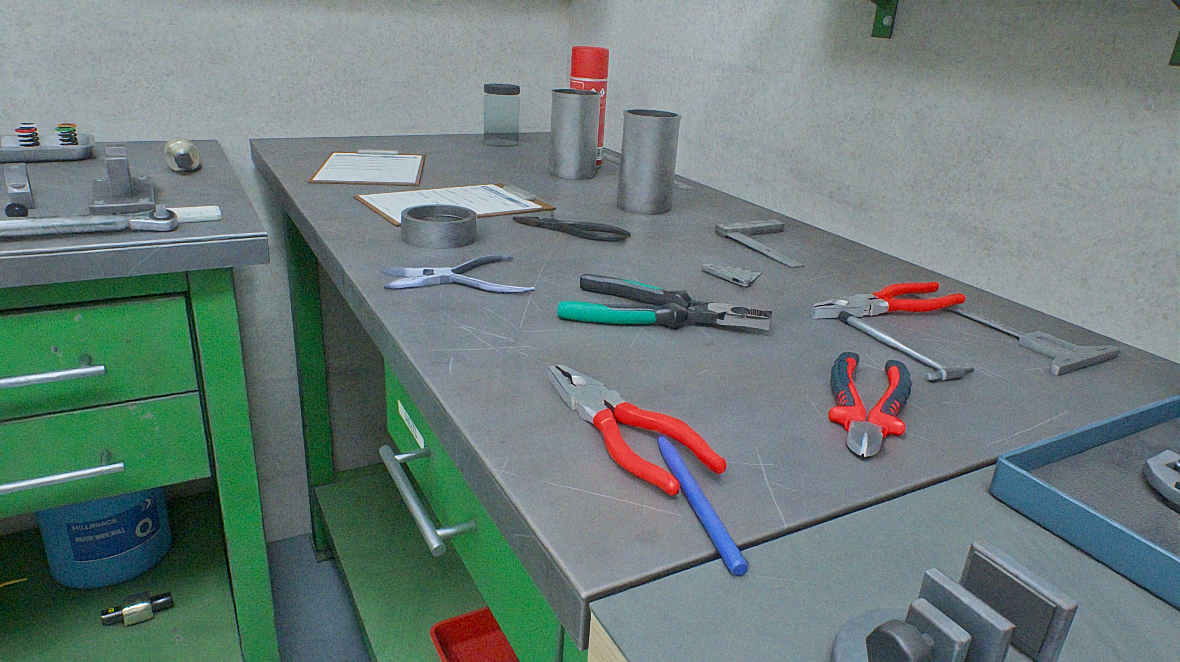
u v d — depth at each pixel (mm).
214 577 1403
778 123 1149
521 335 692
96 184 1028
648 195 1100
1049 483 502
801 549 441
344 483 1690
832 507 480
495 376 615
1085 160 778
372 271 821
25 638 1250
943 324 782
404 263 851
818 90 1072
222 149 1342
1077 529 453
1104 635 393
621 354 668
